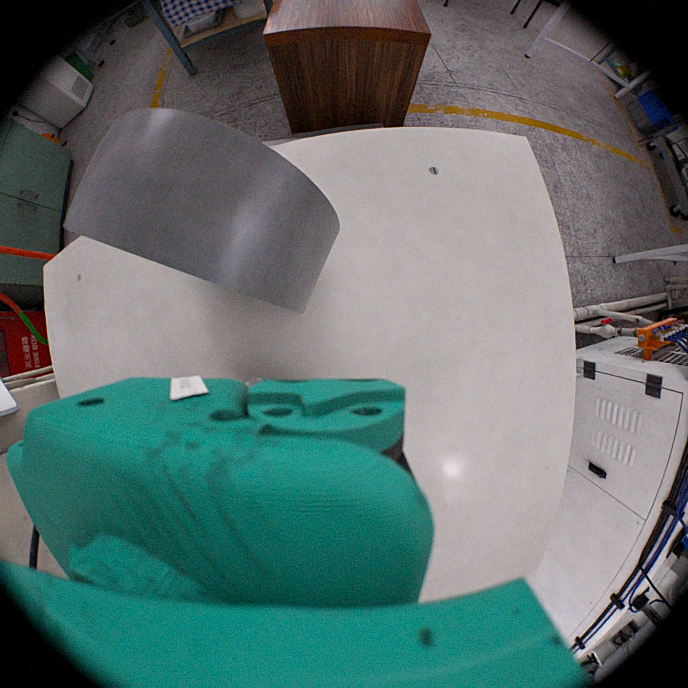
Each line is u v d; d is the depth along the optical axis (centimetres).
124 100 73.5
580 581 53.2
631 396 46.7
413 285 19.7
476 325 20.0
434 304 19.8
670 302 79.0
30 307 80.5
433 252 19.3
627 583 29.9
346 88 57.8
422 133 17.9
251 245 7.8
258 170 6.8
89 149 77.4
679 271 85.6
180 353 20.3
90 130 75.0
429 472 21.6
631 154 75.8
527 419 21.1
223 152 5.9
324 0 29.7
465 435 21.2
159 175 5.4
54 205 70.0
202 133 5.4
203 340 20.1
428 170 18.4
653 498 32.7
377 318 20.0
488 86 76.2
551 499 22.5
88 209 5.0
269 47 37.6
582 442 68.9
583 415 68.8
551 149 80.4
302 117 72.1
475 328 20.1
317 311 19.9
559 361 20.4
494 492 22.1
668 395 32.9
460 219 18.9
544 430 21.3
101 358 20.3
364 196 18.8
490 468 21.7
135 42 62.2
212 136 5.6
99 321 19.8
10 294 56.2
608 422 56.2
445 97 78.5
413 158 18.3
